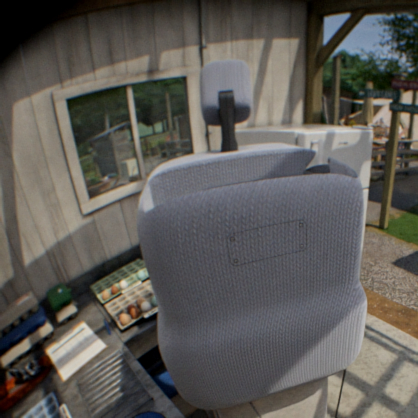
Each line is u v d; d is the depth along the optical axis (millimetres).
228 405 660
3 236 771
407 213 4445
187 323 495
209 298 478
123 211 1201
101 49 613
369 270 3077
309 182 419
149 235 374
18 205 764
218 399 627
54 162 792
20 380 845
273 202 414
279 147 524
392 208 4557
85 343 982
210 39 904
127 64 742
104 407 783
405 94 8873
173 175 456
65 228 1004
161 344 535
